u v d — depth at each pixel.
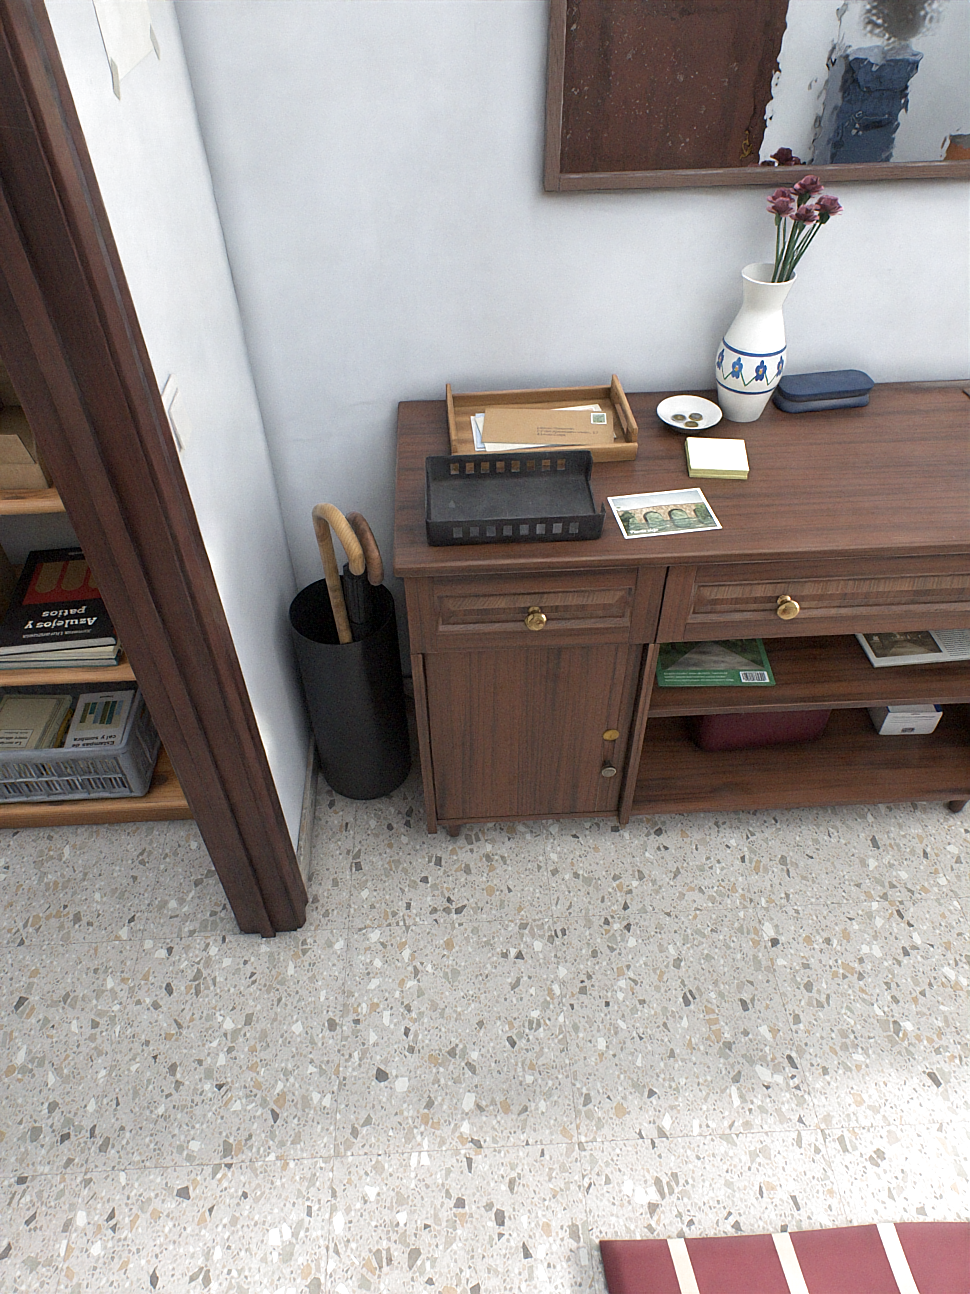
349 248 1.425
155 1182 1.436
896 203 1.418
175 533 1.070
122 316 0.903
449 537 1.293
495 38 1.238
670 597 1.362
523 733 1.605
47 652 1.578
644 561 1.294
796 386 1.548
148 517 1.044
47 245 0.828
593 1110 1.502
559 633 1.405
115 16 0.970
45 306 0.857
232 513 1.380
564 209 1.399
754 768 1.859
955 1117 1.487
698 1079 1.535
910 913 1.749
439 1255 1.360
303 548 1.839
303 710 1.919
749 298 1.405
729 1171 1.435
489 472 1.411
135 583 1.099
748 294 1.402
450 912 1.764
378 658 1.686
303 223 1.395
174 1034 1.602
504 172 1.358
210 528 1.252
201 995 1.652
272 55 1.240
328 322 1.508
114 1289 1.336
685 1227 1.381
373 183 1.360
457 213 1.396
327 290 1.470
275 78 1.259
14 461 1.319
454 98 1.286
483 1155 1.456
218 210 1.376
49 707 1.955
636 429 1.432
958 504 1.362
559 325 1.531
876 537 1.307
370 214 1.390
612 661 1.485
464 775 1.683
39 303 0.854
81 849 1.881
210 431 1.275
